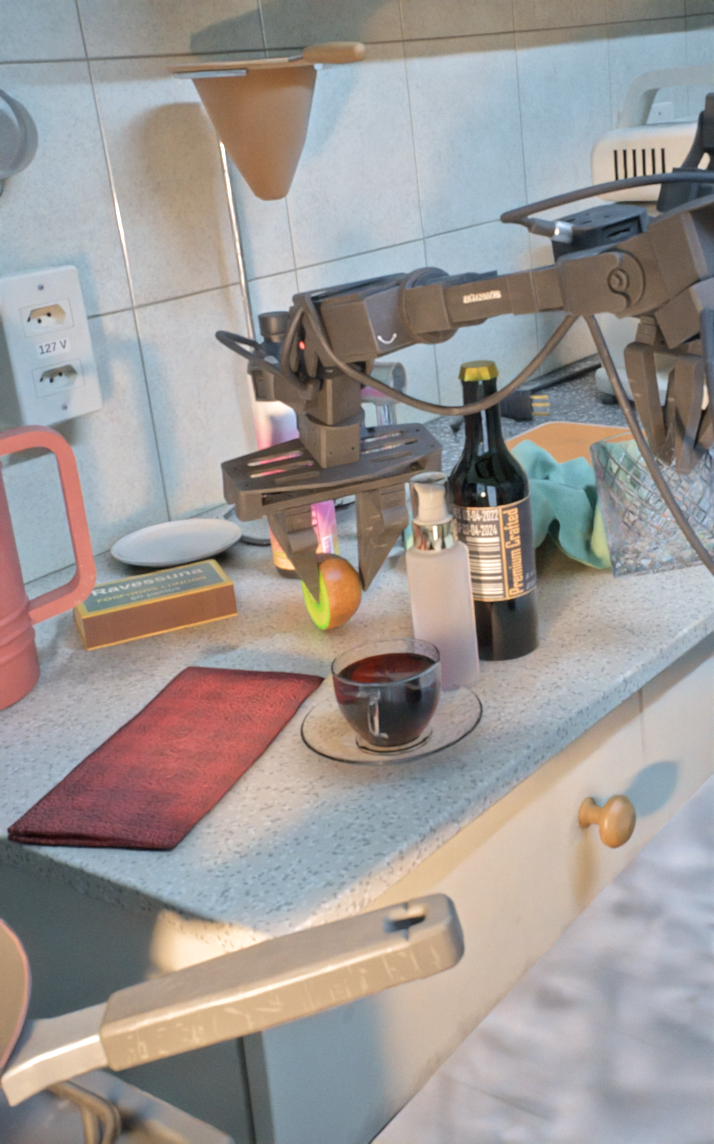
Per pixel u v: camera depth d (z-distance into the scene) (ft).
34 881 2.597
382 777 2.663
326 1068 2.469
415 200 4.986
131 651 3.349
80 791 2.656
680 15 6.328
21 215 3.729
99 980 2.561
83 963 2.577
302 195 4.534
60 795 2.651
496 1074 2.412
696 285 2.048
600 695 2.922
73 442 3.927
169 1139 1.981
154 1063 2.528
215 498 4.368
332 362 2.836
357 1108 2.551
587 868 3.124
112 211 3.953
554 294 2.428
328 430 3.104
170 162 4.098
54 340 3.716
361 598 3.378
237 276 4.344
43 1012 2.702
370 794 2.607
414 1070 2.678
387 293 2.718
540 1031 2.500
